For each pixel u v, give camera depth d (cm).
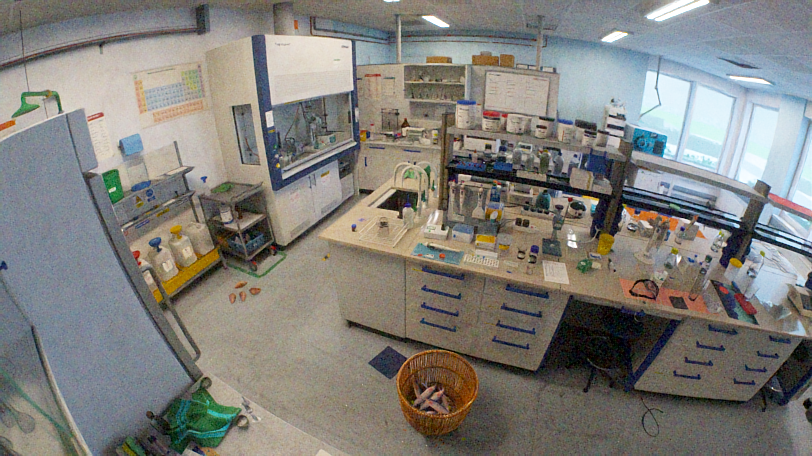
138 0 143.5
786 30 76.3
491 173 195.3
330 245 208.0
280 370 207.6
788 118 222.4
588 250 182.9
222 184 311.2
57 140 45.0
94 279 62.2
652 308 132.1
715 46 204.1
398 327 223.0
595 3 222.5
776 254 165.2
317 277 307.4
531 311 170.1
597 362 189.4
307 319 255.6
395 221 218.6
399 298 206.9
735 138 389.3
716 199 464.8
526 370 205.6
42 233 45.3
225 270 315.2
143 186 209.7
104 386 64.1
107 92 168.8
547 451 149.5
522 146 386.8
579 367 202.2
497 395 189.7
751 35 122.3
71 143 49.4
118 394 68.9
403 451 157.8
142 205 230.3
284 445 83.2
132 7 151.2
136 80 191.2
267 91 254.7
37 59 97.4
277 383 197.3
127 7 146.4
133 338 76.1
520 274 163.4
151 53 194.9
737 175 406.4
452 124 204.5
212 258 298.2
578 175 173.1
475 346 202.3
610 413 164.0
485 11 354.0
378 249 187.2
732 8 102.0
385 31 584.9
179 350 95.2
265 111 260.0
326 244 362.8
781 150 250.9
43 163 42.6
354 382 202.1
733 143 396.3
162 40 199.8
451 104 405.2
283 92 274.9
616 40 361.8
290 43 261.3
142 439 73.4
